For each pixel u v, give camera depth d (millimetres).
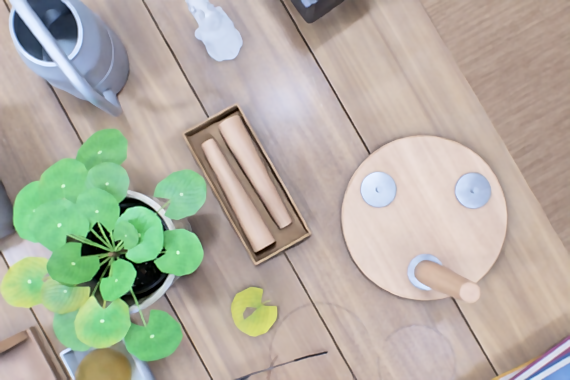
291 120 694
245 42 699
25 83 698
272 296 683
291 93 696
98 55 593
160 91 696
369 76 696
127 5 702
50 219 501
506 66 1463
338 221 688
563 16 1469
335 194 689
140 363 659
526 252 685
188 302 683
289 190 690
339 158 691
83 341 492
